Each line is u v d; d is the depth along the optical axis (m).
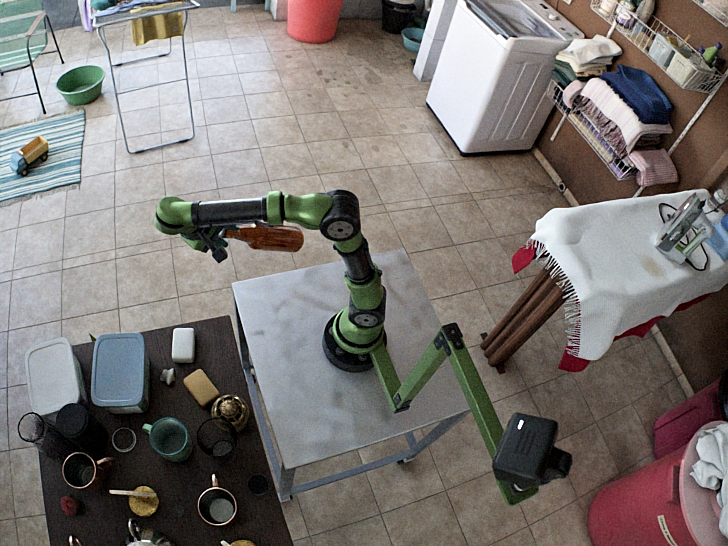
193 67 3.183
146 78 3.036
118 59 3.144
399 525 1.714
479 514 1.782
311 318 1.301
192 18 3.640
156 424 0.954
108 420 1.030
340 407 1.171
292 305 1.314
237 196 2.525
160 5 1.894
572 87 2.322
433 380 1.256
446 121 3.086
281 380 1.184
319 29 3.496
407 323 1.345
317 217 0.810
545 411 2.103
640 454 2.035
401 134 3.073
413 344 1.309
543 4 2.607
